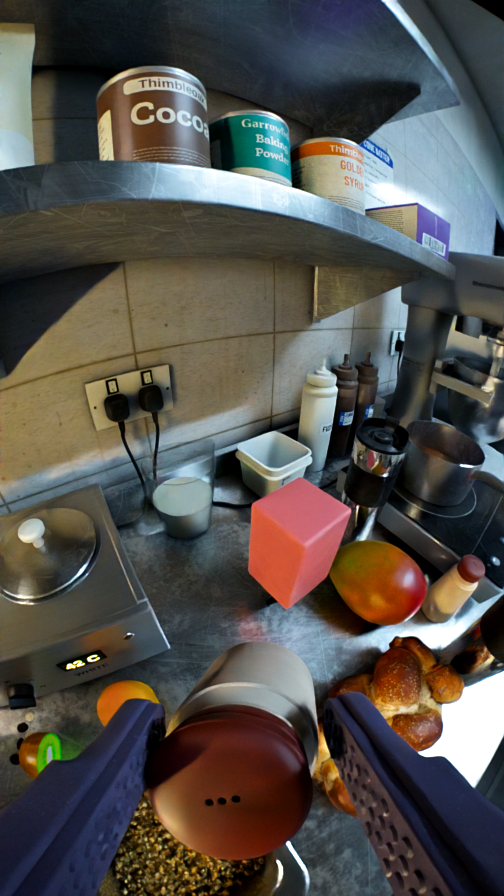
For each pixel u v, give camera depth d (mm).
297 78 190
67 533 308
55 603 242
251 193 140
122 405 434
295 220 165
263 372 588
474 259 342
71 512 344
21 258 185
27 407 393
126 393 455
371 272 402
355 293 453
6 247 140
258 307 505
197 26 111
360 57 127
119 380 438
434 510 389
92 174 98
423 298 487
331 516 259
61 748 197
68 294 346
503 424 421
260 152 177
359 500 374
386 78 149
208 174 123
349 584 306
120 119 119
